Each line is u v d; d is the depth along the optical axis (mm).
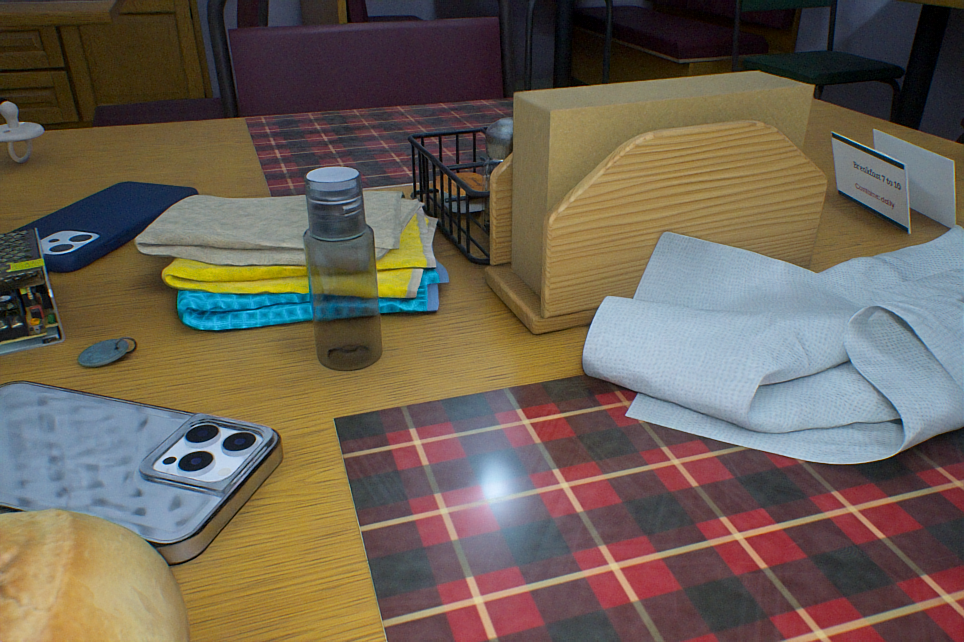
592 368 381
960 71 2688
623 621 263
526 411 371
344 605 270
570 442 349
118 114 2104
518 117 434
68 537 193
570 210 404
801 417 350
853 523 305
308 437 355
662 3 4152
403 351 422
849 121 859
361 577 282
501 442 349
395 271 471
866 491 321
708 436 352
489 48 1219
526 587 276
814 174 455
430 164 719
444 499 316
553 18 4251
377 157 738
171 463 323
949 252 502
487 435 354
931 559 289
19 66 3204
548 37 4288
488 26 1212
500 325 448
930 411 333
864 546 294
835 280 476
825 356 371
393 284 454
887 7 2932
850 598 272
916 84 2413
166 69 3376
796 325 372
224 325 440
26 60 3203
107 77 3320
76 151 756
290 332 441
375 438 352
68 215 574
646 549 292
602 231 417
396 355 419
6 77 3207
